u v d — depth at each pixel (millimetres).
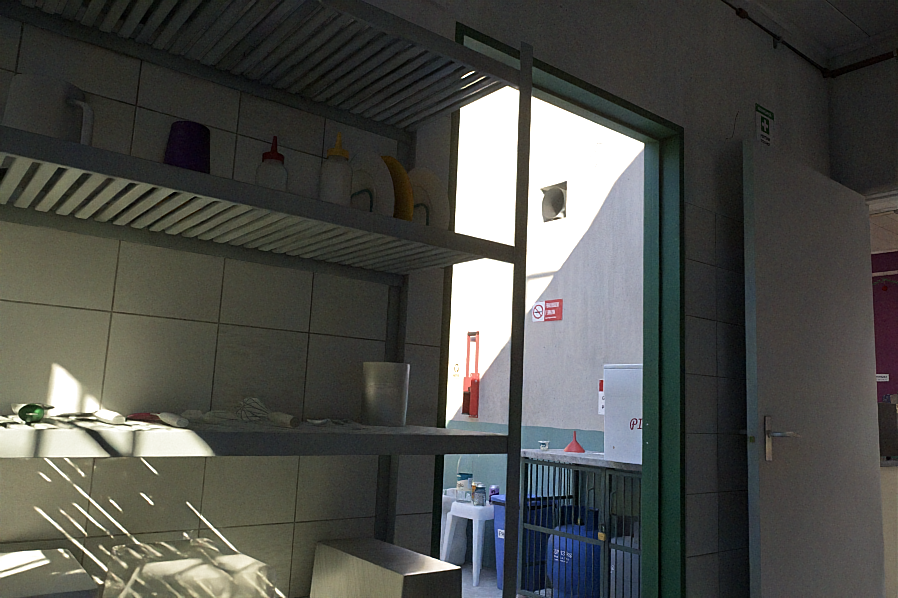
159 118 1395
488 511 4369
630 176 4202
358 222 1148
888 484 3387
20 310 1220
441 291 1794
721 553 2453
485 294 5117
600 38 2297
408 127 1720
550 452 3834
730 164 2730
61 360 1252
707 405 2481
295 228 1270
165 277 1375
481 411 4987
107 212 1218
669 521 2362
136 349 1331
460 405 5179
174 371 1370
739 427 2596
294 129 1577
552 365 4504
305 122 1596
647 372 2507
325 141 1624
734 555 2502
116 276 1322
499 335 4940
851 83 3251
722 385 2551
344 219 1132
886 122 3109
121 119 1351
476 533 4290
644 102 2416
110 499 1281
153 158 1381
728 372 2583
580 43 2231
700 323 2499
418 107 1596
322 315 1579
